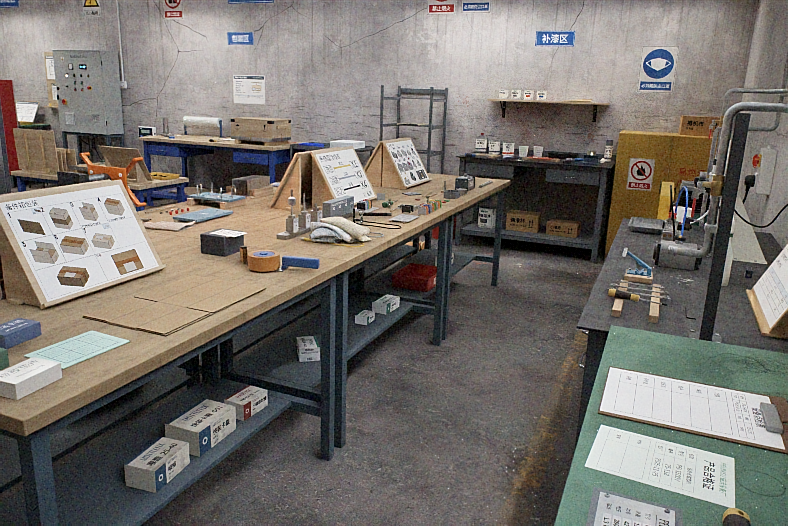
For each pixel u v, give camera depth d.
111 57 7.871
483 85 6.257
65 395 1.268
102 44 8.040
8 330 1.493
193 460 2.074
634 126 5.797
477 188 4.192
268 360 2.848
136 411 2.389
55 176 5.709
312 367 2.792
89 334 1.567
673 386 1.276
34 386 1.278
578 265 5.474
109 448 2.126
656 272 2.312
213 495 2.253
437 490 2.323
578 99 5.791
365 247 2.533
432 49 6.378
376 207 3.397
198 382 2.706
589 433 1.095
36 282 1.732
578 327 1.747
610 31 5.701
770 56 4.059
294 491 2.290
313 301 3.652
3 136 6.728
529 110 6.135
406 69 6.532
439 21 6.288
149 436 2.206
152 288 1.943
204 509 2.177
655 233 2.960
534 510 2.230
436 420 2.817
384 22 6.514
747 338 1.697
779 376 1.348
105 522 1.770
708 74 5.473
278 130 6.691
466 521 2.161
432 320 4.044
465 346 3.648
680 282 2.196
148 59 7.806
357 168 3.581
